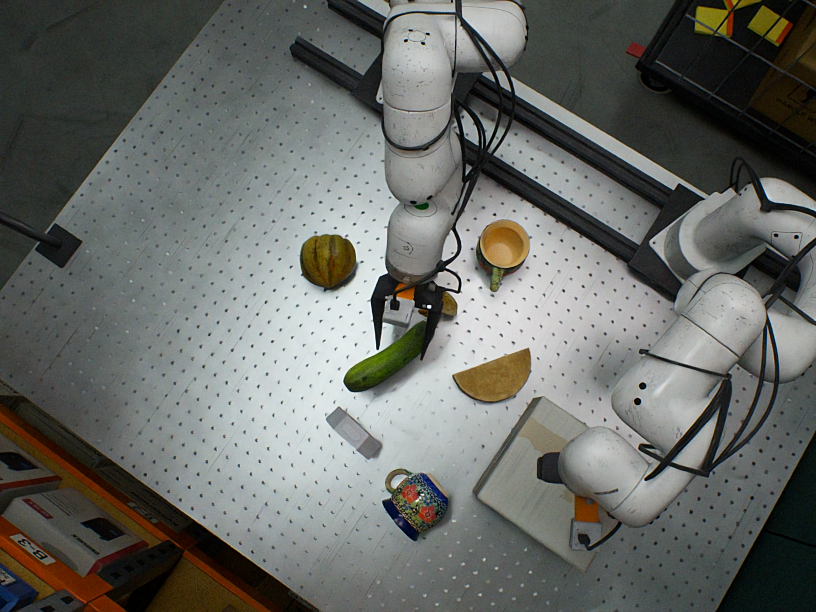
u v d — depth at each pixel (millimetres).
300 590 1105
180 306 1188
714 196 1098
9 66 2111
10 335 1181
